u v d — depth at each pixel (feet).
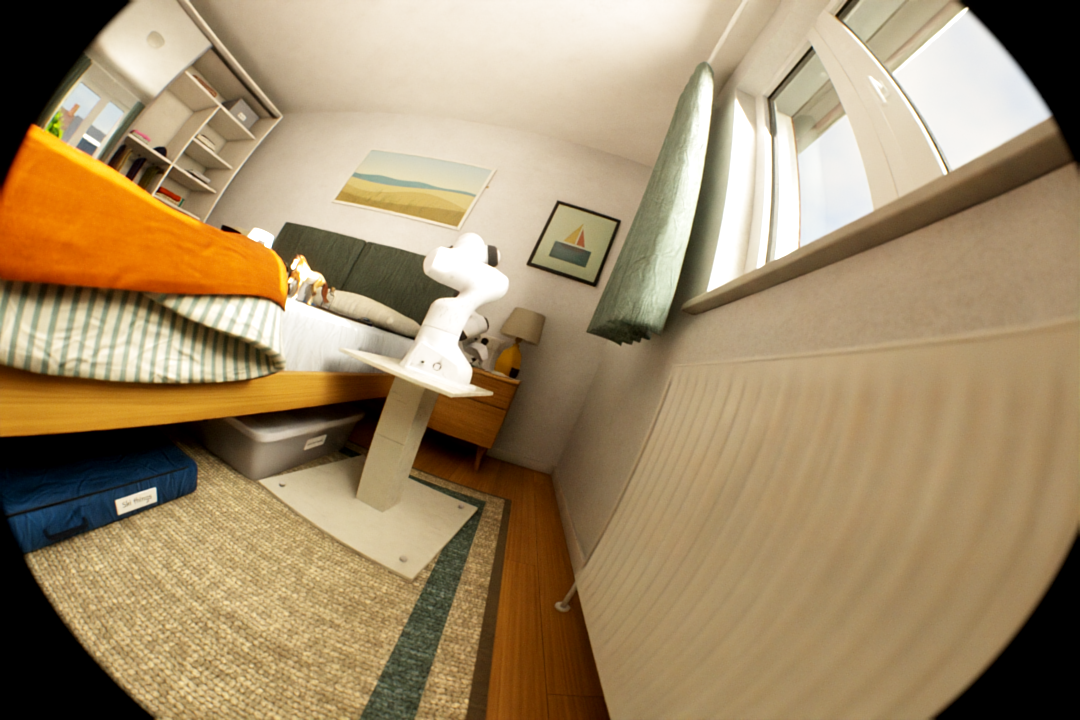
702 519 1.050
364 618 1.174
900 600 0.213
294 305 1.930
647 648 0.791
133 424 0.649
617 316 2.639
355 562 1.671
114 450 0.784
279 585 1.085
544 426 5.951
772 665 0.350
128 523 0.612
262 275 1.211
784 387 0.932
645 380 3.301
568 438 5.949
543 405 5.990
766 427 0.962
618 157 6.641
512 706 0.807
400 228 6.206
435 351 2.608
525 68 4.494
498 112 6.078
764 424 0.984
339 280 5.789
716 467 1.117
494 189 6.391
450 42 3.912
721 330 2.124
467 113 6.291
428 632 1.259
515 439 5.900
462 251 2.820
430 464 4.331
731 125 2.966
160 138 3.073
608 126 5.720
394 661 0.923
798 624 0.400
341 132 6.432
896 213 0.657
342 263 5.819
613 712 0.589
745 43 2.480
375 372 3.484
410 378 2.224
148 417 0.742
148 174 3.033
